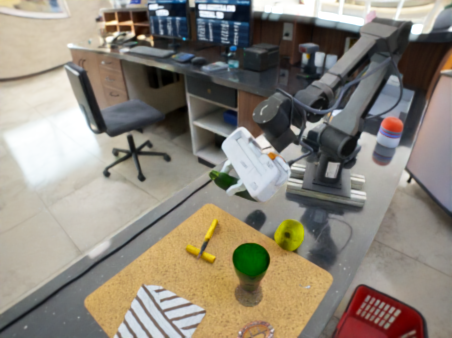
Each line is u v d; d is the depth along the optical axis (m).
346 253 0.597
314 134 0.921
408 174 2.112
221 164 0.882
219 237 0.635
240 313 0.491
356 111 0.635
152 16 2.252
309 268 0.565
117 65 2.284
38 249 1.546
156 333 0.454
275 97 0.518
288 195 0.756
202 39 2.031
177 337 0.450
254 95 1.500
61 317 0.473
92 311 0.484
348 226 0.661
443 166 1.621
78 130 2.797
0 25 4.216
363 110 0.629
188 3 1.959
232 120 1.939
